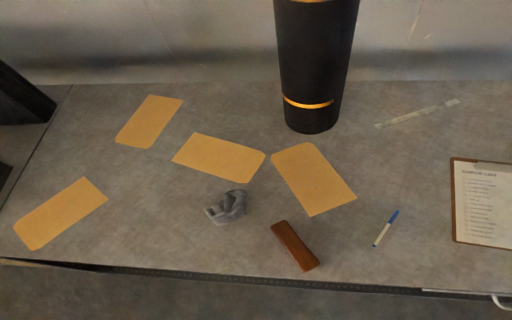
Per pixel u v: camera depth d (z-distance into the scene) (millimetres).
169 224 970
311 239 899
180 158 1097
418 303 1456
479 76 1446
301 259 830
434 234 868
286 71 827
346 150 1044
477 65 1383
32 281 1709
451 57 1353
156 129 1179
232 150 1091
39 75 1706
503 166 937
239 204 949
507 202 889
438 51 1328
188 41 1394
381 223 901
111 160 1126
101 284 1661
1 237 1007
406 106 1116
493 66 1380
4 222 1035
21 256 964
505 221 861
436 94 1131
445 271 814
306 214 940
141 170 1089
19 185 1110
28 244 983
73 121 1251
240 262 885
